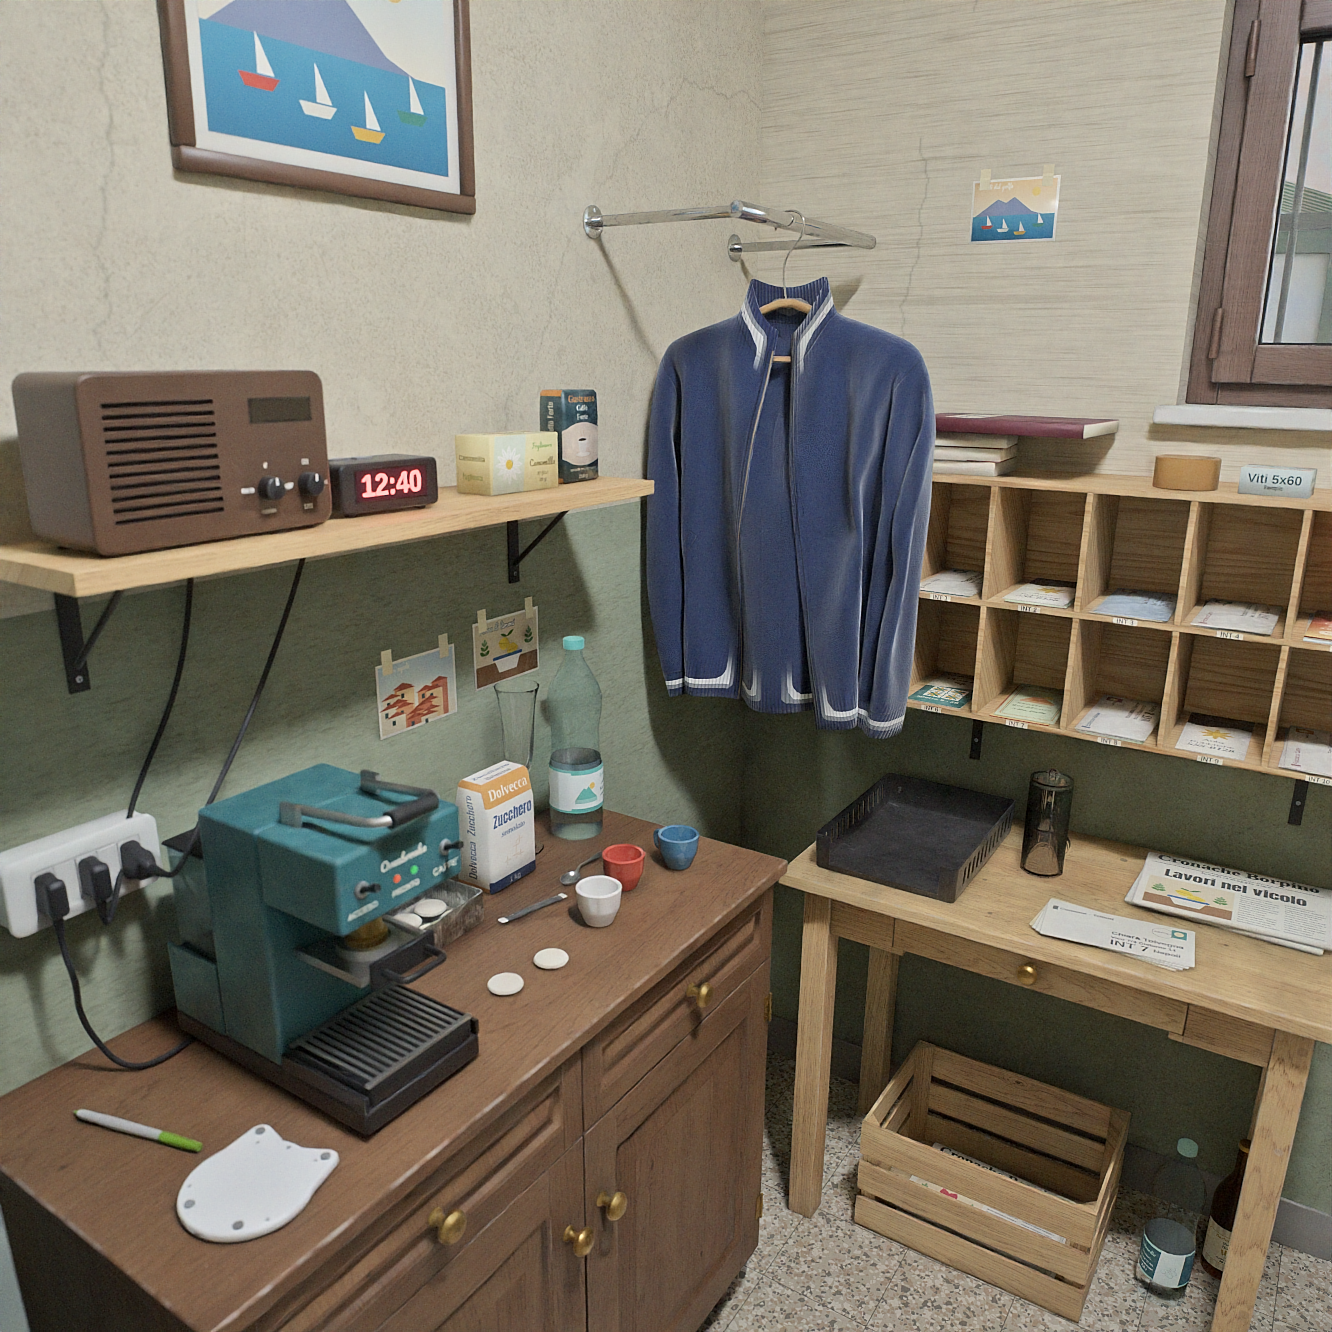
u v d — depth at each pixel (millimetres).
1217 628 1586
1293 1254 1939
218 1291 849
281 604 1275
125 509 928
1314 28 1585
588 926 1418
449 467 1475
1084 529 1652
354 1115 1016
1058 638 1939
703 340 1736
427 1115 1057
